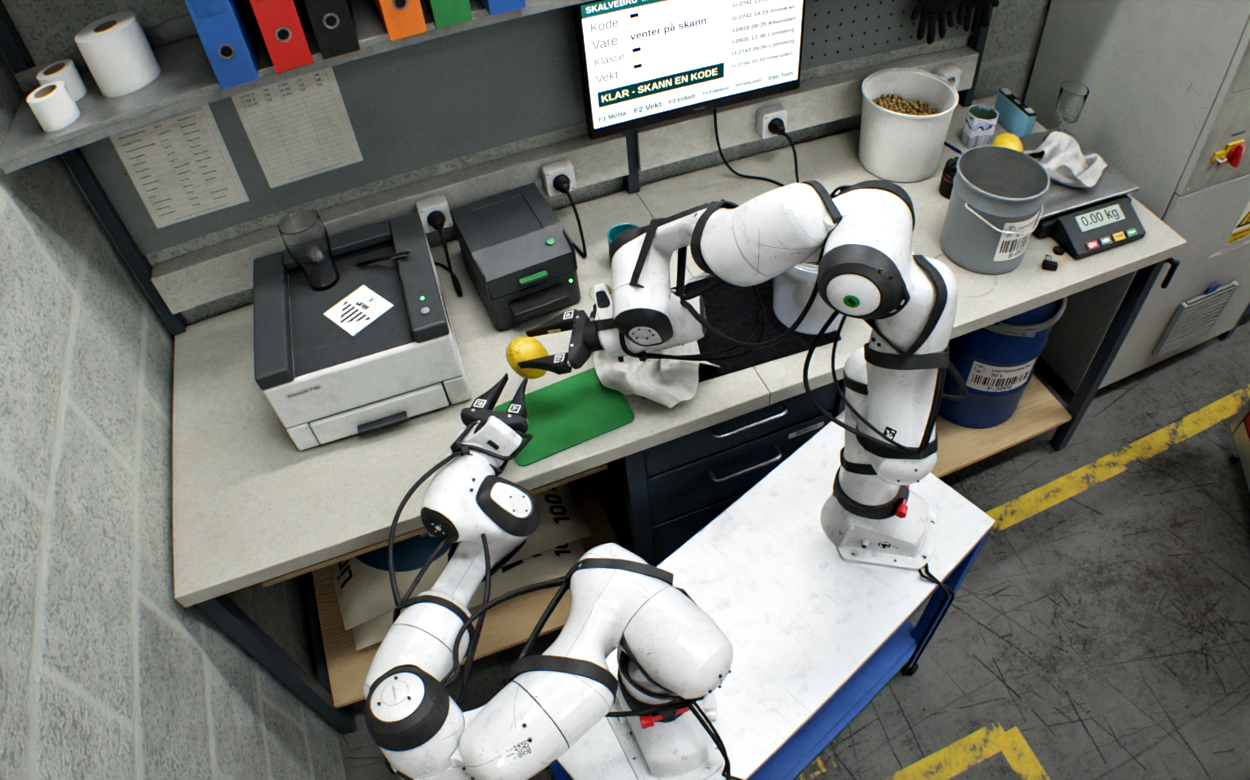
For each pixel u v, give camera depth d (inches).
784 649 53.59
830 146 83.09
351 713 82.10
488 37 63.33
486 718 36.43
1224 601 83.10
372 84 62.41
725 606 55.96
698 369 63.56
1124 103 76.79
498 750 35.35
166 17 53.02
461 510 47.18
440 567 74.23
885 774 75.06
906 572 56.66
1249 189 78.80
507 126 69.91
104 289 58.92
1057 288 67.56
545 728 36.16
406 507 56.92
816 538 59.00
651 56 65.53
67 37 50.86
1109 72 77.18
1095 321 91.67
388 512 56.72
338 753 78.42
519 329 67.92
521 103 68.80
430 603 42.79
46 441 43.65
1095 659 80.55
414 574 73.65
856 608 55.16
